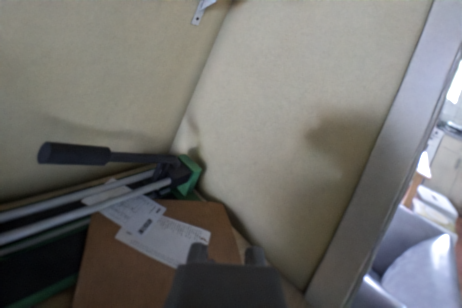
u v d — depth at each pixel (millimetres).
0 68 332
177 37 565
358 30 493
